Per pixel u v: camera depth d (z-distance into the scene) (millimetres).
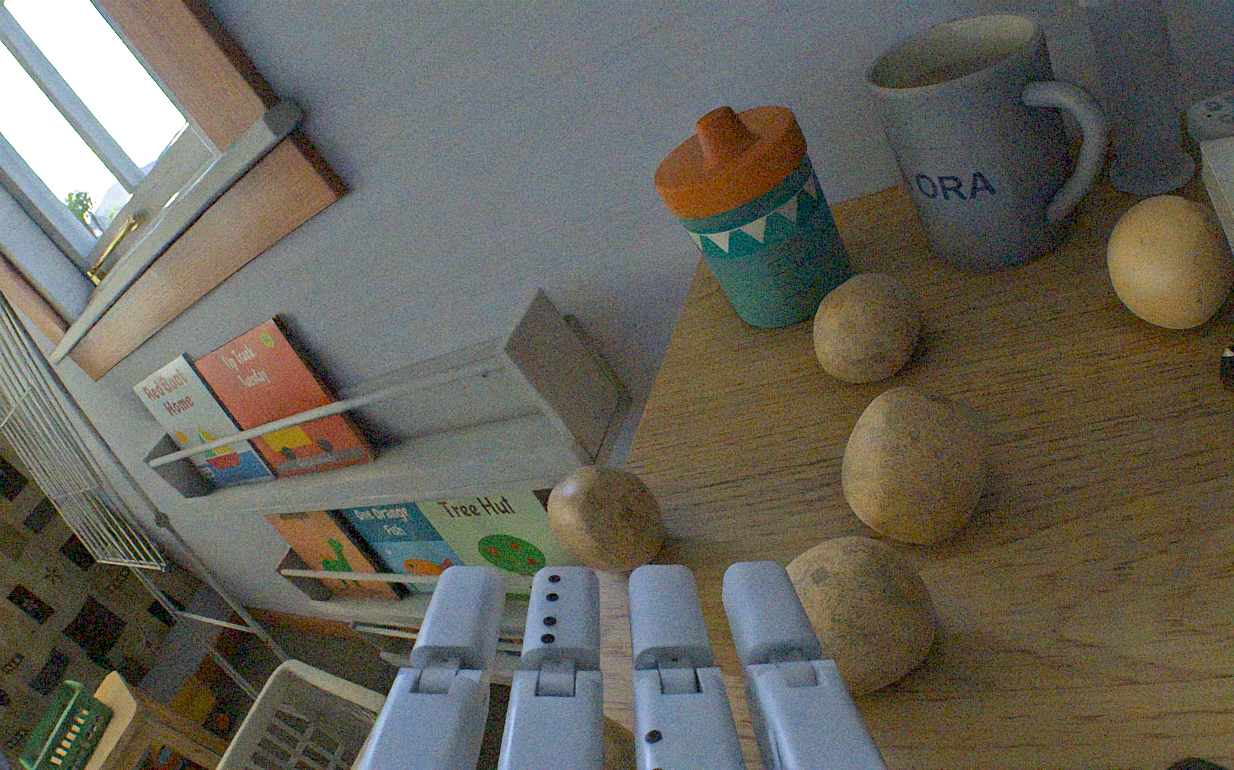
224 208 585
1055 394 225
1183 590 154
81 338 882
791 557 244
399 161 507
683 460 314
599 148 450
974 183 257
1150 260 195
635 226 489
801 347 326
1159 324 205
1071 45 300
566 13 384
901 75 293
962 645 184
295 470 902
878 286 265
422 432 770
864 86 362
